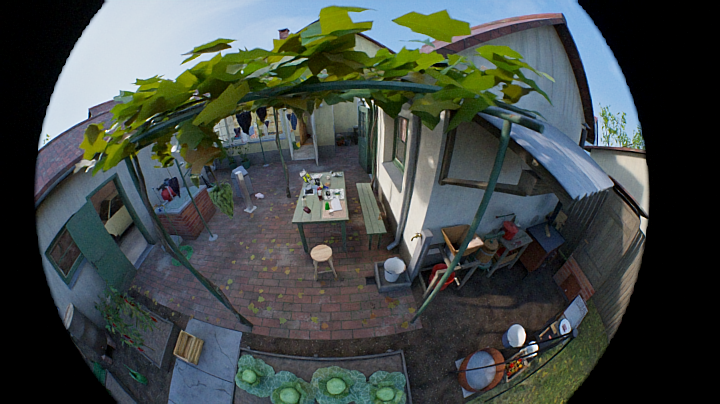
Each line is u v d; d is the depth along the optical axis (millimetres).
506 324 1347
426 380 1101
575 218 1545
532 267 1660
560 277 1360
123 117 309
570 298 950
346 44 348
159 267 2301
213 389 864
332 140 6396
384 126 3224
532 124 409
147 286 1843
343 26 270
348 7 241
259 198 4466
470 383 871
